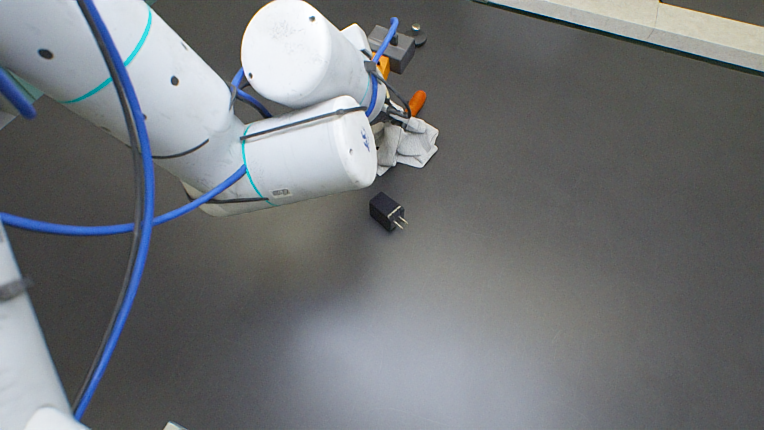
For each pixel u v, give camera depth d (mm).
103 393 573
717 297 649
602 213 726
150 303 638
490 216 722
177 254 681
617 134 820
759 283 661
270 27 385
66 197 736
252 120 833
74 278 658
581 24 1038
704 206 735
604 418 561
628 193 748
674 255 686
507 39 967
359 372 589
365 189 749
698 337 617
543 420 559
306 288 652
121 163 775
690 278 665
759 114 850
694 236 704
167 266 670
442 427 554
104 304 637
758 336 618
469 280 661
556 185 756
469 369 592
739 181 763
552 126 830
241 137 419
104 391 574
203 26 985
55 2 250
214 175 409
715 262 680
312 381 582
